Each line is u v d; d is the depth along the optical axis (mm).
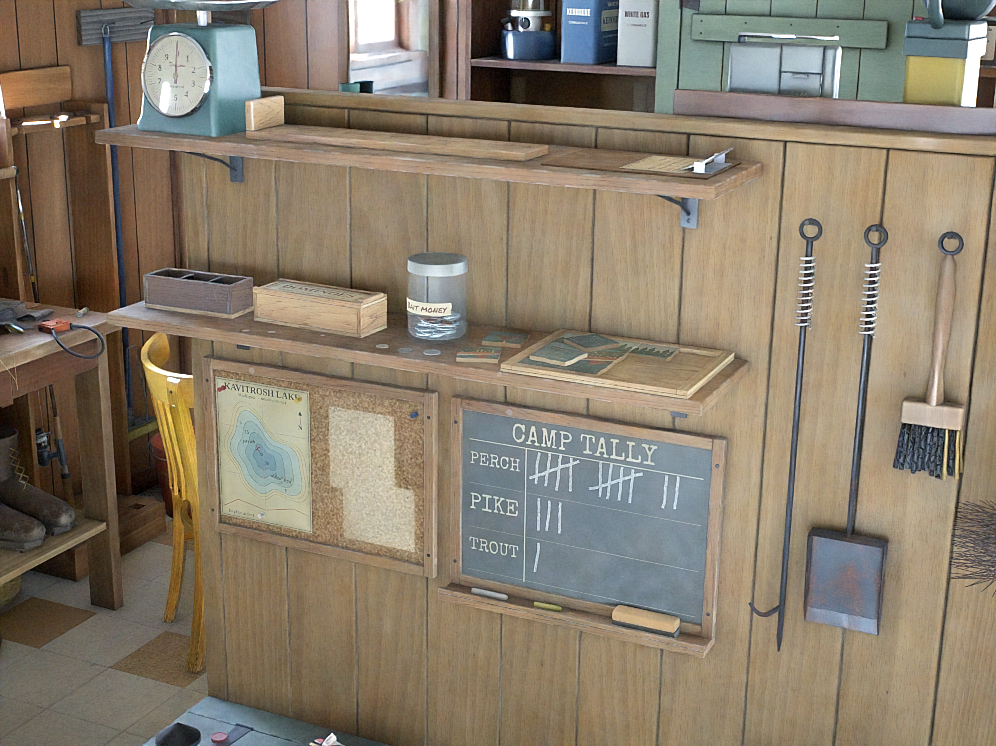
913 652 2083
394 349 2098
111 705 3524
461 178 2196
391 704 2512
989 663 2038
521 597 2323
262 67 4524
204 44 2136
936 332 1909
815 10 3351
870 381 2009
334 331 2173
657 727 2301
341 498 2432
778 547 2129
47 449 4402
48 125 4021
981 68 3426
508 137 2149
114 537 3960
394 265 2285
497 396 2266
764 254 2026
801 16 3367
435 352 2081
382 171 2251
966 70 1931
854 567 2059
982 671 2046
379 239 2285
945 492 2004
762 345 2061
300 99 2275
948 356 1955
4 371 3495
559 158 1973
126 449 4498
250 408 2463
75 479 4537
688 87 3524
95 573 4001
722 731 2248
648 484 2182
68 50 4251
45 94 4151
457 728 2465
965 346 1942
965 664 2054
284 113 2299
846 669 2134
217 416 2497
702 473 2140
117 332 4387
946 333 1905
